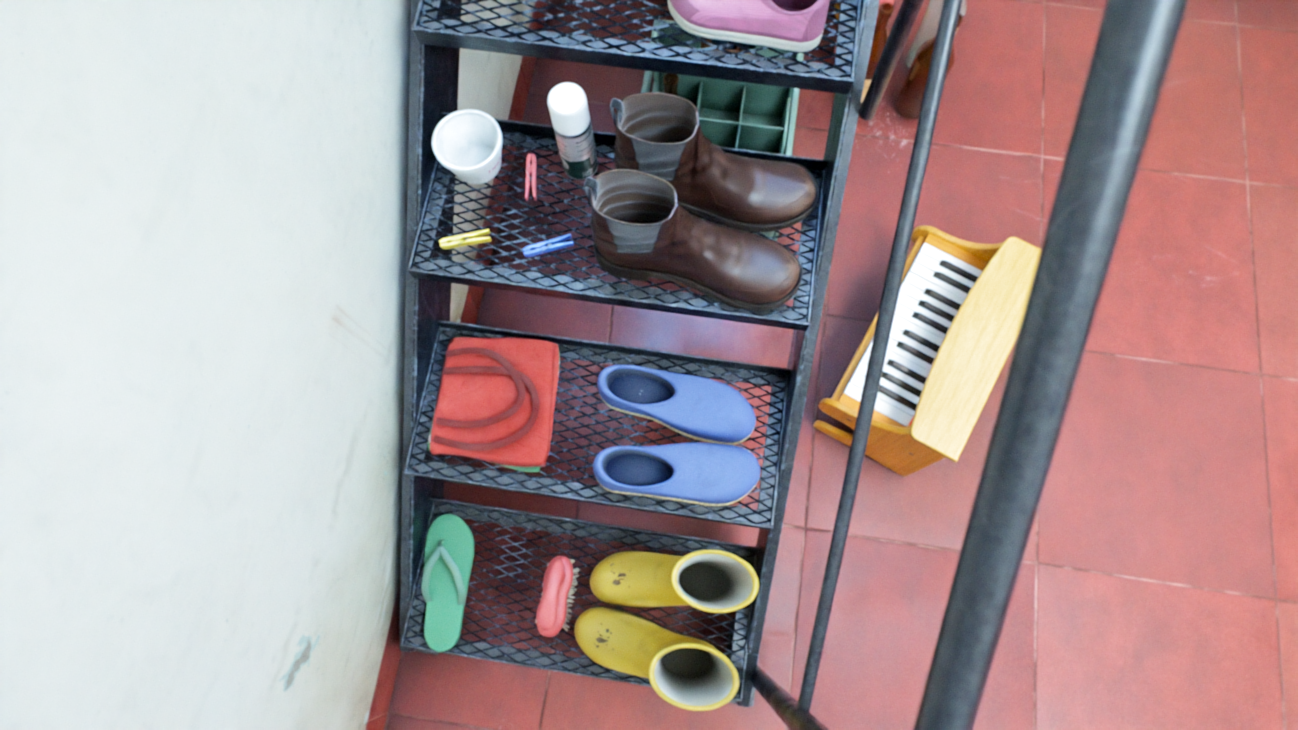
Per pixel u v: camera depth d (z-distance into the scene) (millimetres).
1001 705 1481
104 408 666
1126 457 1608
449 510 1418
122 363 680
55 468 623
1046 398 395
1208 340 1676
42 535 620
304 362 991
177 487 777
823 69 1026
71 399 630
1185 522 1571
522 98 1818
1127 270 1723
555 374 1272
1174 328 1684
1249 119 1825
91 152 615
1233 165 1792
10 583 596
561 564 1308
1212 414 1631
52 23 564
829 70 1027
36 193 571
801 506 1588
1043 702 1481
